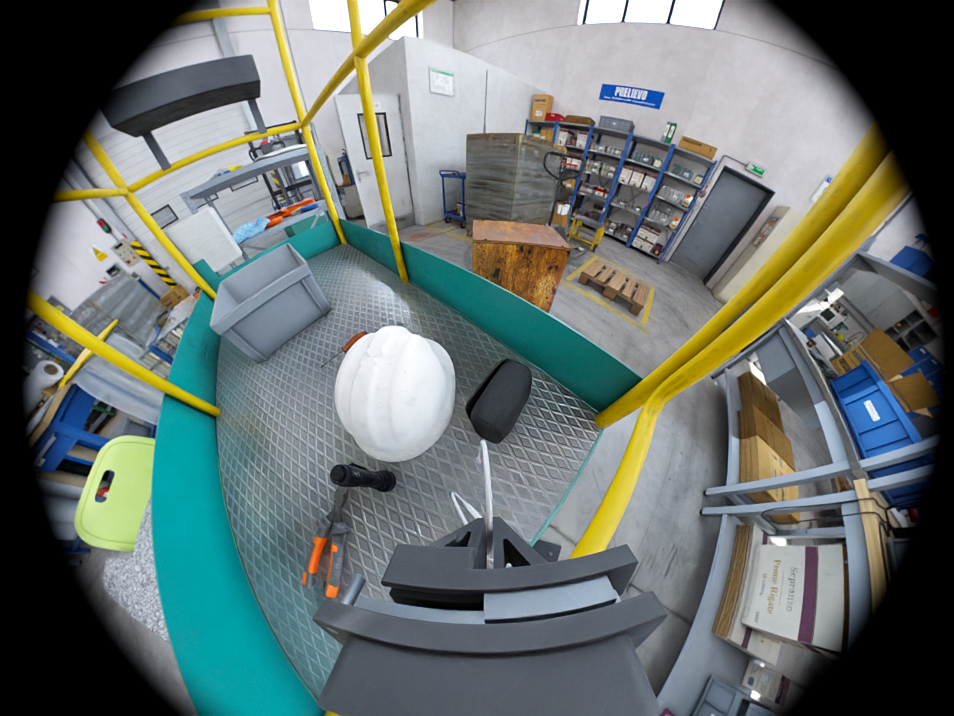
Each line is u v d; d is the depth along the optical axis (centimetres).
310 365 40.5
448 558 5.3
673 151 174.5
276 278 53.8
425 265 49.2
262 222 75.6
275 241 284.0
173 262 29.4
